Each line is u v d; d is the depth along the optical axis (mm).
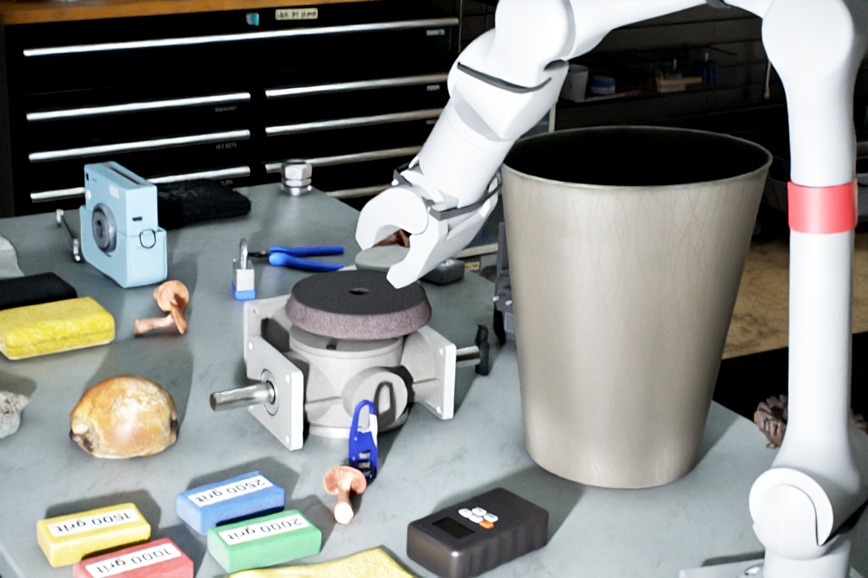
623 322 1370
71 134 3461
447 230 1350
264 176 3755
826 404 1151
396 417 1528
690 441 1456
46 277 1828
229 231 2130
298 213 2220
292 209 2237
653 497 1431
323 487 1427
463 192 1330
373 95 3849
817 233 1116
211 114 3629
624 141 1521
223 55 3600
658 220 1335
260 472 1451
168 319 1763
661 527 1378
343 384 1514
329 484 1403
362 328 1525
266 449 1497
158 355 1708
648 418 1415
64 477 1427
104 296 1875
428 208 1336
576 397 1411
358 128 3855
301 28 3661
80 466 1449
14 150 3403
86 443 1466
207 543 1323
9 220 2142
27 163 3427
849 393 1161
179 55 3541
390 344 1527
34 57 3331
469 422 1572
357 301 1561
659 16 4852
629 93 4697
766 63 5159
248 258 2026
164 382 1639
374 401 1509
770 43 1086
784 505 1144
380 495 1416
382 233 1413
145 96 3528
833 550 1169
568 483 1452
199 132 3623
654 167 1530
